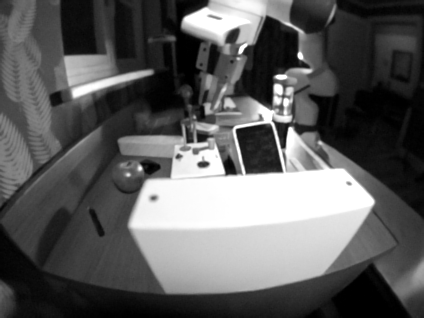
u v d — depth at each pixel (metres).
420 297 0.160
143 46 1.252
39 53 0.219
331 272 0.188
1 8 0.096
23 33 0.165
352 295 0.425
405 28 1.984
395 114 3.119
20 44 0.167
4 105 0.164
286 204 0.129
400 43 2.336
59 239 0.240
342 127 2.806
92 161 0.380
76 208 0.306
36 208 0.202
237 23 0.191
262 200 0.135
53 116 0.287
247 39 0.222
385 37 2.749
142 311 0.272
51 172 0.246
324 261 0.164
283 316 0.354
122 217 0.298
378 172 1.574
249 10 0.188
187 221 0.120
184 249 0.131
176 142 0.461
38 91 0.237
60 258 0.209
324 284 0.240
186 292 0.182
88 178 0.360
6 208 0.150
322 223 0.125
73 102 0.350
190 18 0.189
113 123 0.490
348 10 1.855
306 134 0.775
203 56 0.280
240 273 0.158
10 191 0.179
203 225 0.118
